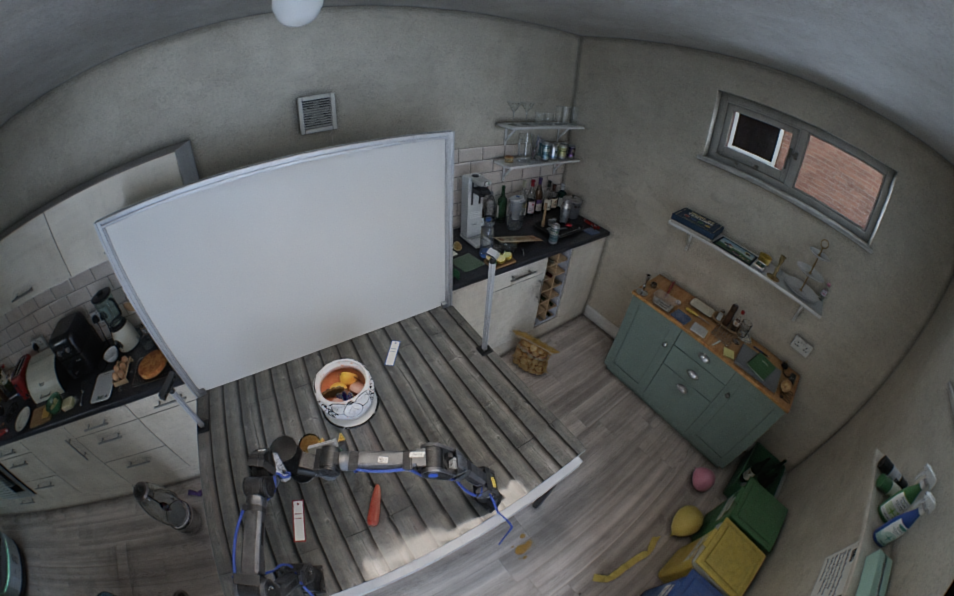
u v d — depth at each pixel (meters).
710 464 1.727
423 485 1.012
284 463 0.849
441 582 1.254
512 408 1.296
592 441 1.986
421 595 1.184
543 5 1.260
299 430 1.135
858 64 0.379
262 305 1.208
